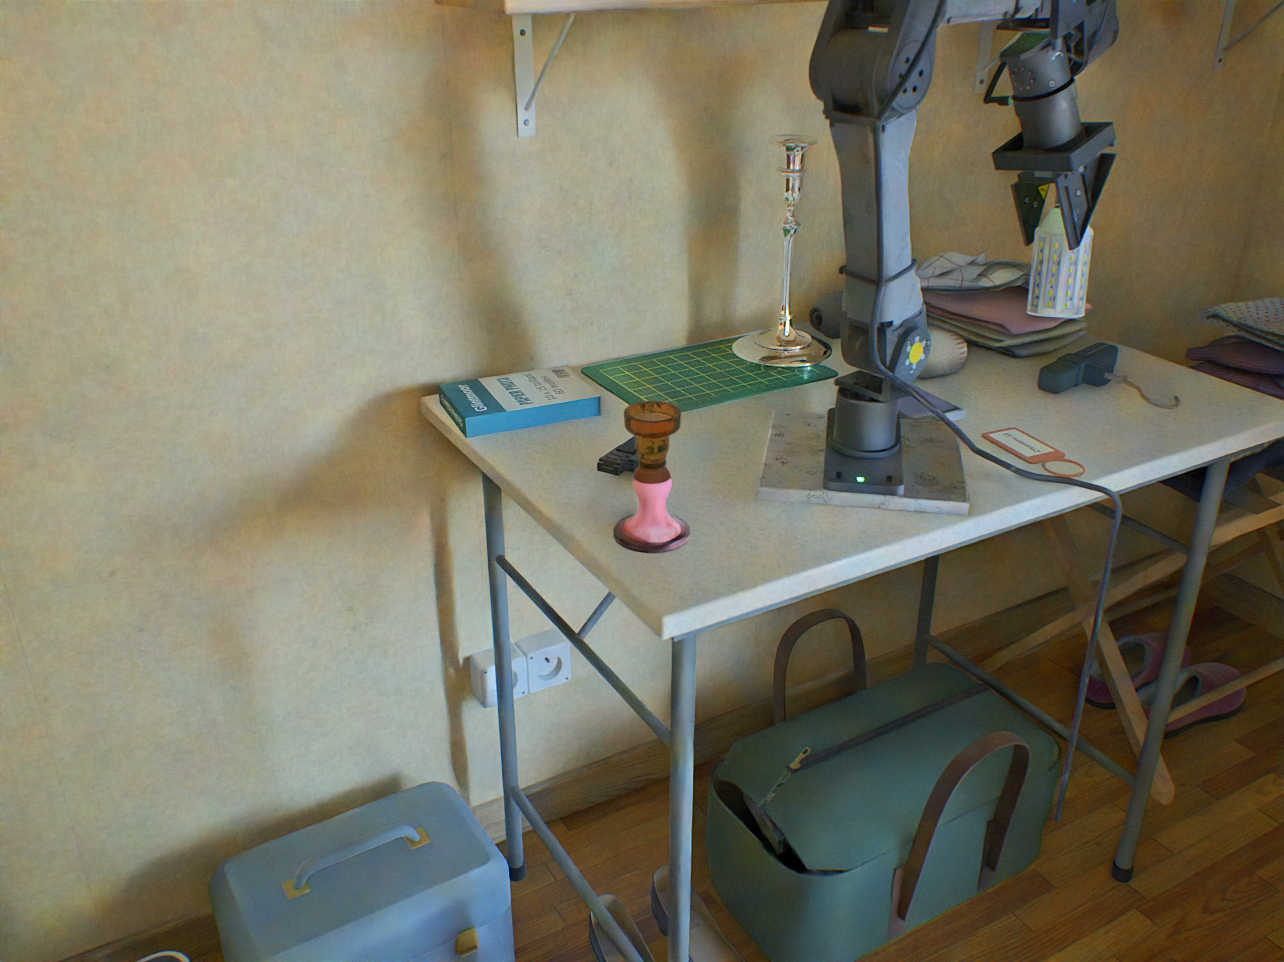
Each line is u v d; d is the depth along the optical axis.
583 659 1.661
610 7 1.114
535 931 1.551
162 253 1.170
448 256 1.325
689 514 1.083
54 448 1.188
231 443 1.280
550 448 1.219
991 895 1.606
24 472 1.183
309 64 1.172
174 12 1.094
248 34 1.133
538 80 1.252
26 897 1.363
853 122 0.993
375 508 1.400
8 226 1.092
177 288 1.190
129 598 1.289
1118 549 2.248
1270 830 1.719
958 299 1.535
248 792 1.463
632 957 1.305
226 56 1.131
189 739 1.392
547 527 1.090
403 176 1.264
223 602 1.347
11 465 1.174
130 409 1.212
